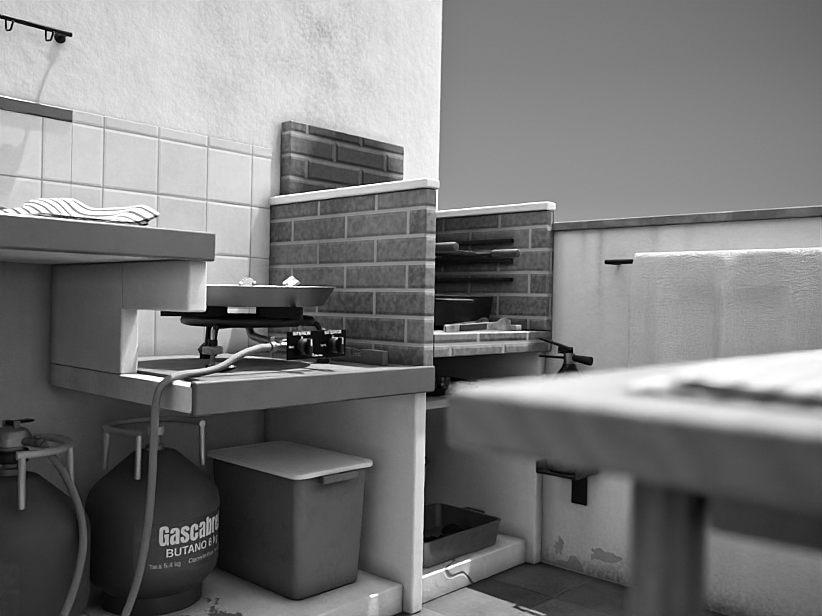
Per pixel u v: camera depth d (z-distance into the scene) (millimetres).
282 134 2370
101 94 1965
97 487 1757
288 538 1828
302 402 1628
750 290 1870
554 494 2328
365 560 2045
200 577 1768
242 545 1957
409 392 1869
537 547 2338
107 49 1974
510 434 312
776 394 303
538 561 2343
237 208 2254
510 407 312
